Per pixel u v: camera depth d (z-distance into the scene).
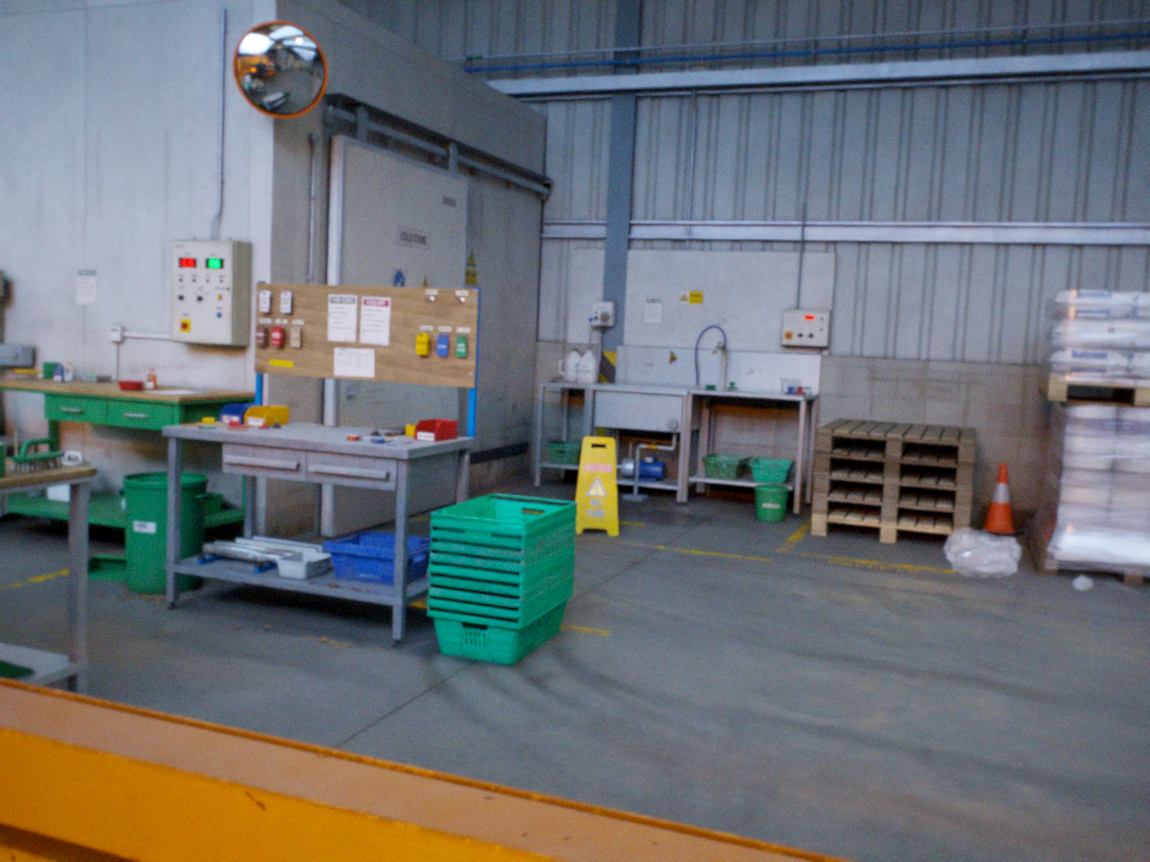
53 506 5.694
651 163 8.776
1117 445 6.123
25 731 0.520
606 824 0.450
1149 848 2.767
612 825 0.449
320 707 3.506
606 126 8.867
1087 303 6.020
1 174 6.326
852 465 7.547
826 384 8.291
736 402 8.556
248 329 5.733
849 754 3.312
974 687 4.033
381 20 9.566
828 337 8.176
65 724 0.531
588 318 8.967
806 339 8.206
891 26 8.010
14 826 0.525
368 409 6.509
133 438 6.090
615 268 8.848
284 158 5.724
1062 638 4.794
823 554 6.473
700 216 8.628
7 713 0.542
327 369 4.895
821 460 7.088
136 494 4.785
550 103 9.033
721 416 8.608
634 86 8.587
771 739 3.407
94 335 6.146
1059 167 7.659
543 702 3.652
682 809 2.870
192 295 5.687
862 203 8.181
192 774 0.482
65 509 5.624
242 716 3.395
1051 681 4.152
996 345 7.911
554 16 8.971
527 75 9.093
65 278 6.198
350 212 6.168
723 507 8.126
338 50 6.118
